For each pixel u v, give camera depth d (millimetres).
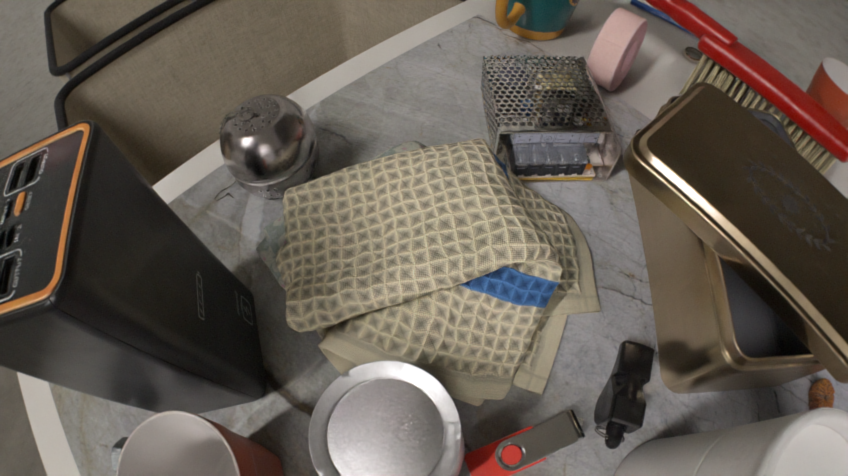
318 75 1081
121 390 151
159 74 774
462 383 209
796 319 145
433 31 386
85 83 663
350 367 219
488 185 216
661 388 211
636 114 319
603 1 415
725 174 178
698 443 136
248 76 937
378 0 877
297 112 255
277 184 261
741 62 271
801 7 306
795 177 176
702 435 143
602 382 216
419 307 209
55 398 218
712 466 113
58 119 574
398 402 157
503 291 211
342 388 163
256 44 895
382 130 319
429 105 331
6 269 94
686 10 292
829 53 307
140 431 143
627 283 246
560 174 281
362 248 217
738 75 278
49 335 97
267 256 254
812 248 154
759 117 229
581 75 292
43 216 101
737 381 176
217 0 756
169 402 182
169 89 814
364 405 158
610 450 197
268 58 943
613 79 304
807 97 250
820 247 154
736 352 151
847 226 158
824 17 290
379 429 151
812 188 171
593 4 411
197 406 200
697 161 183
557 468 195
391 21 895
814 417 91
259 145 239
